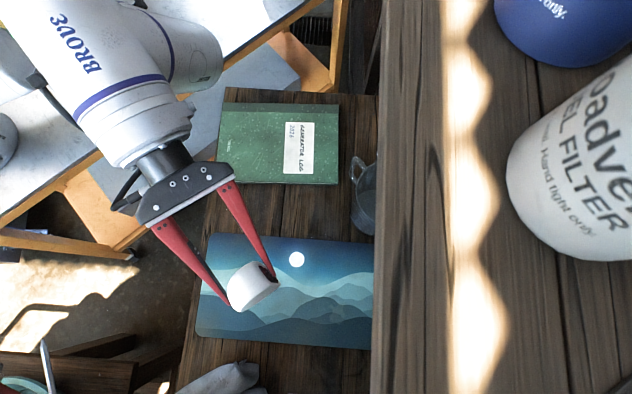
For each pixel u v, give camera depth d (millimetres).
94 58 293
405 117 215
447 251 193
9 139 815
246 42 916
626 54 227
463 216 198
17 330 1455
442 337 181
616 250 159
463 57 226
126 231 1344
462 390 175
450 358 179
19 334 1451
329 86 1524
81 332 1453
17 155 830
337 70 1434
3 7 283
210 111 1366
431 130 212
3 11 285
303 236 717
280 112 773
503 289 188
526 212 187
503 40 229
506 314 184
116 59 302
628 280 190
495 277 189
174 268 1522
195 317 676
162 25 377
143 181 1291
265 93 804
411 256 192
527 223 191
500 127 213
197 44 432
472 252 193
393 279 189
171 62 383
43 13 280
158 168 338
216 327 667
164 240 364
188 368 652
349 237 719
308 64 1539
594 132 136
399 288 188
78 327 1458
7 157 818
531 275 190
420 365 178
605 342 181
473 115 215
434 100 218
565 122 156
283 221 725
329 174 735
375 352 187
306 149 749
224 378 636
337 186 745
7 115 858
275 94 803
